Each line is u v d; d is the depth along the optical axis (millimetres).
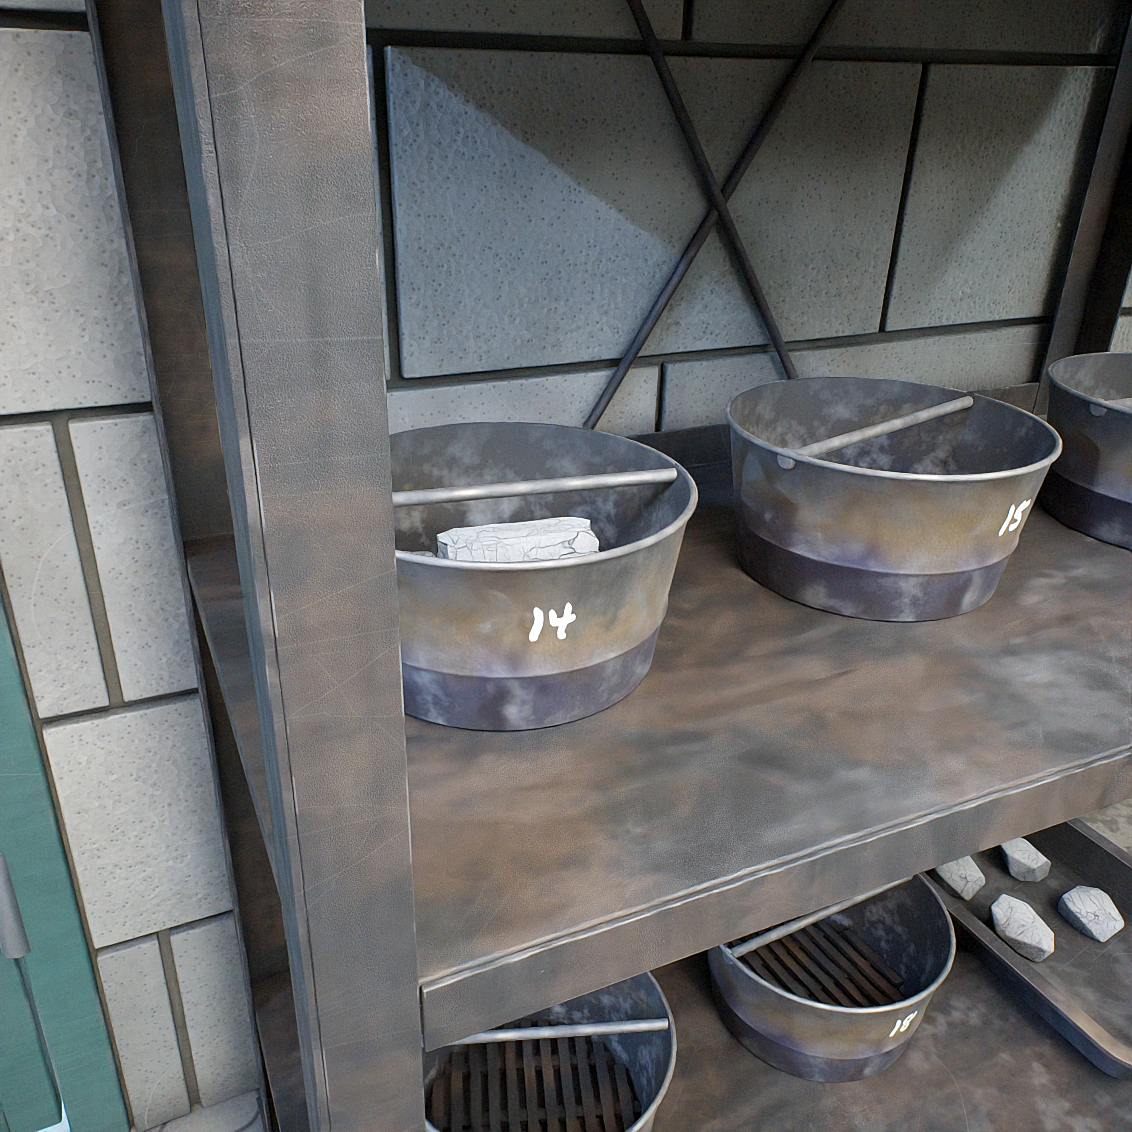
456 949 340
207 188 205
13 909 695
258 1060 788
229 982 802
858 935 840
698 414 769
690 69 654
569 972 352
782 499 544
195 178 216
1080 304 872
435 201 620
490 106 611
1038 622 556
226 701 472
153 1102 819
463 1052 740
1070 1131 700
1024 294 860
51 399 577
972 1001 794
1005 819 431
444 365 666
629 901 361
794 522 545
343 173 214
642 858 381
